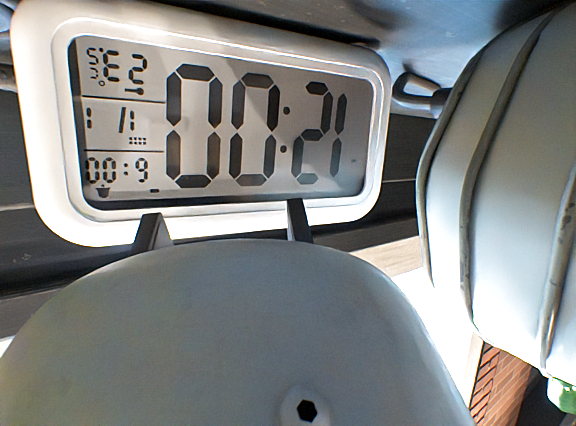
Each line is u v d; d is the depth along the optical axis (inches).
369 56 5.05
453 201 3.38
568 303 2.63
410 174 22.10
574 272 2.53
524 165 2.72
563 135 2.53
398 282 47.52
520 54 2.91
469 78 3.60
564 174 2.48
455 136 3.51
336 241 18.68
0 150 9.47
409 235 23.20
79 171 3.64
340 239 18.84
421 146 22.13
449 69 6.81
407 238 23.20
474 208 3.14
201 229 4.47
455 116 3.64
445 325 42.24
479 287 3.31
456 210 3.36
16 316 10.36
